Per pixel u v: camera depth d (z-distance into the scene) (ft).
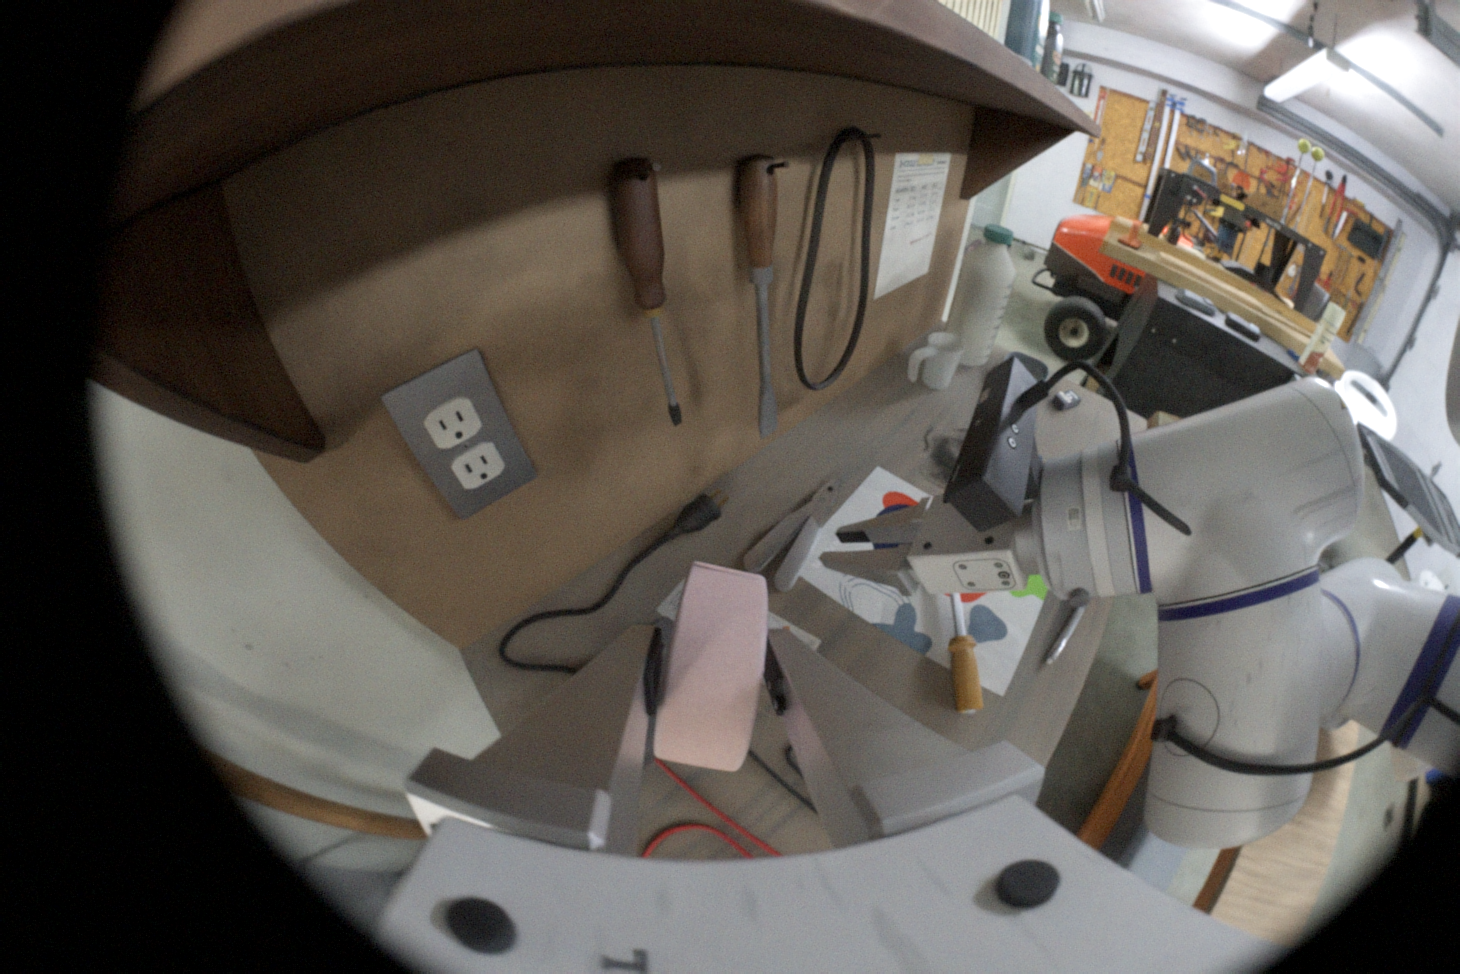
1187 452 0.543
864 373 2.056
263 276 0.215
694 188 0.886
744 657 0.290
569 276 0.736
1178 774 0.279
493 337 0.644
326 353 0.354
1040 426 1.882
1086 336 6.999
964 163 1.942
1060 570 0.631
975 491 0.573
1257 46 4.169
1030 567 0.729
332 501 0.388
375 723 0.418
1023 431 0.701
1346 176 5.177
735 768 0.255
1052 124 1.597
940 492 1.522
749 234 1.003
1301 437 0.392
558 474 0.887
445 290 0.530
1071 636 1.028
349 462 0.422
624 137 0.694
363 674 0.426
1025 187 12.625
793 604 1.112
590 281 0.781
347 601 0.421
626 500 1.121
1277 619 0.303
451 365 0.574
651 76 0.667
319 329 0.334
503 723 0.600
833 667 0.288
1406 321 4.544
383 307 0.435
